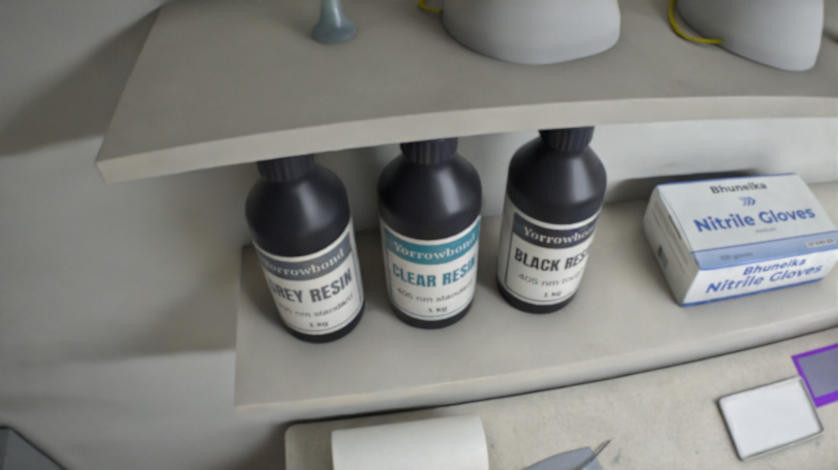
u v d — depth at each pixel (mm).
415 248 479
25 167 509
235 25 380
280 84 327
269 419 991
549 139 444
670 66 337
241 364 552
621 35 360
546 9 313
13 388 825
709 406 987
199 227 617
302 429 990
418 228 460
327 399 531
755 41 336
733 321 567
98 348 765
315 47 353
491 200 650
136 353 786
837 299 578
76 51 430
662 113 323
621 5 390
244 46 360
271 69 339
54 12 397
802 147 645
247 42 363
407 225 462
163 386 865
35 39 410
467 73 329
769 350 1054
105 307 697
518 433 977
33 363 775
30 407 879
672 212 579
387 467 841
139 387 860
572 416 993
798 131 622
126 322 727
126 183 552
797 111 331
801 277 577
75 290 663
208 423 980
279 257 464
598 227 655
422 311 546
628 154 622
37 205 549
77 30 415
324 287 499
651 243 631
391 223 473
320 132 304
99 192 554
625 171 642
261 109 312
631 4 392
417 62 337
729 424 949
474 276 549
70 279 647
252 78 333
